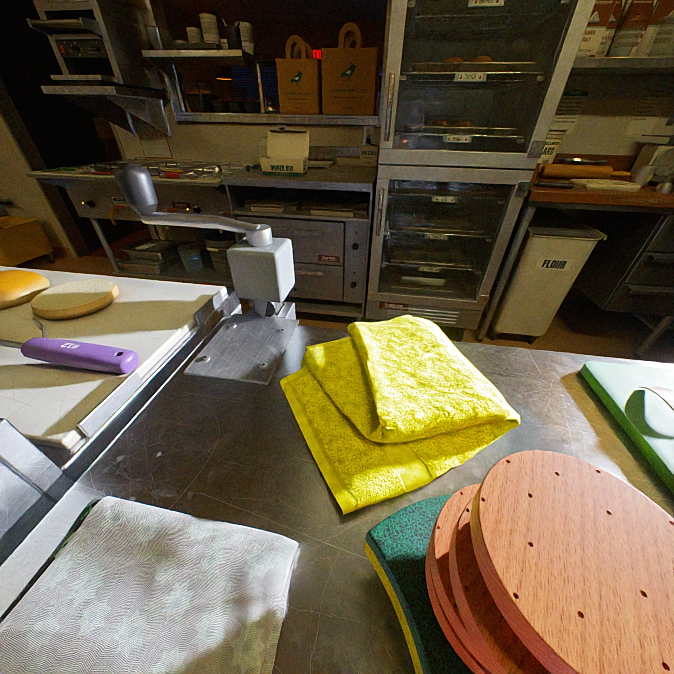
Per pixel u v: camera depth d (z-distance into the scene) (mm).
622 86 1605
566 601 78
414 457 233
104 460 243
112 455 247
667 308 1539
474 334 1936
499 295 1655
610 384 308
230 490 225
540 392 314
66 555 183
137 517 197
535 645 75
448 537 123
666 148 1555
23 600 166
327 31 5729
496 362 352
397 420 229
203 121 1986
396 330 349
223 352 353
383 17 5318
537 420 284
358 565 189
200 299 444
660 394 277
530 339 1846
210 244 1987
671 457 241
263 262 354
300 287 1833
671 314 1554
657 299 1520
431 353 313
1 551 204
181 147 2135
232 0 4702
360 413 255
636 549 88
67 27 1523
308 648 158
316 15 5289
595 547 88
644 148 1659
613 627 74
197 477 233
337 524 208
